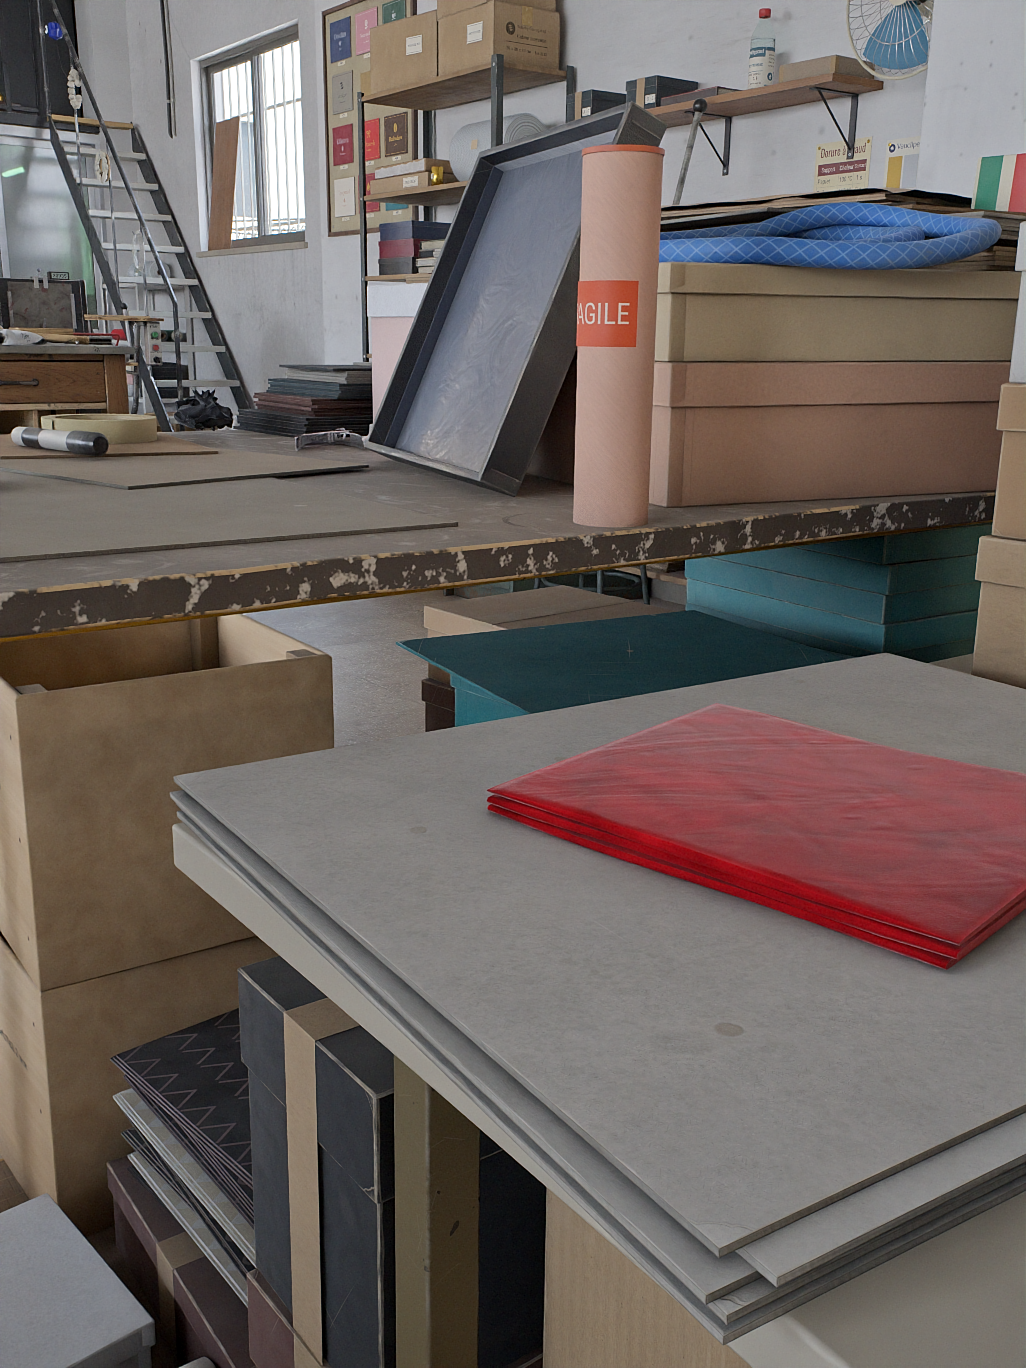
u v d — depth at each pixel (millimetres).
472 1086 364
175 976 1179
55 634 678
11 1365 947
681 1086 343
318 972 458
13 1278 1031
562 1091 340
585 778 539
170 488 874
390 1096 630
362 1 5911
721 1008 383
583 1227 577
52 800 1072
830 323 843
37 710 1049
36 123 8919
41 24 8736
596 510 743
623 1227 308
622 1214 301
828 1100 338
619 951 417
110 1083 1162
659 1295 539
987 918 418
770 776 543
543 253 948
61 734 1064
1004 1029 374
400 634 4232
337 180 6307
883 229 978
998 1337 281
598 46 4715
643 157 694
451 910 445
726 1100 337
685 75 4391
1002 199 1264
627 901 453
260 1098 755
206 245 8704
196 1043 1102
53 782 1069
